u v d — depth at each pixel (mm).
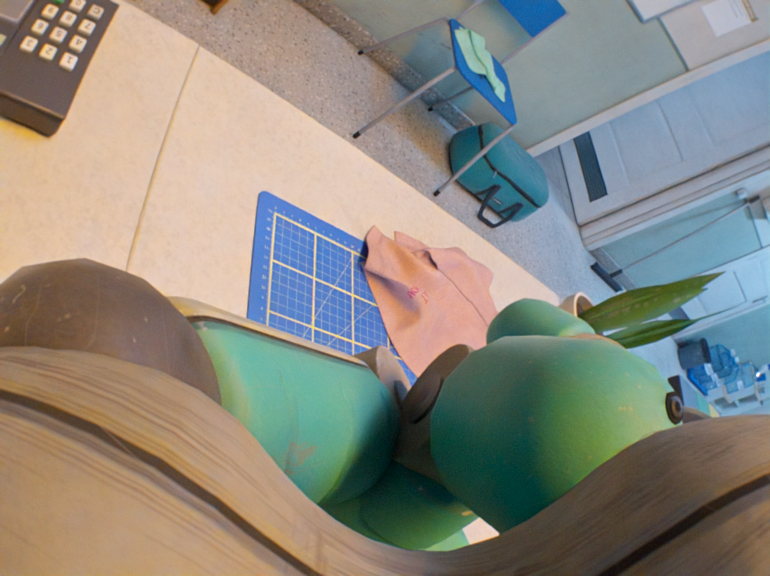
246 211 504
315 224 566
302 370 56
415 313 608
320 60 2055
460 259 692
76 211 371
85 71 368
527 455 52
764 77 2908
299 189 568
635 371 54
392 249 640
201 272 445
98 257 376
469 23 2187
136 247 405
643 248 3680
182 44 502
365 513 86
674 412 53
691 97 3339
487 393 60
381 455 76
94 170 392
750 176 2922
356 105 2135
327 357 69
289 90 1851
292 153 578
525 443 52
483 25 2194
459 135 2516
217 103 517
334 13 2128
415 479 80
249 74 1721
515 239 2823
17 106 320
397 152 2242
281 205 538
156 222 426
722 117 3114
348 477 66
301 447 51
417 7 2119
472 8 2001
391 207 683
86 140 391
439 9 2127
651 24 2087
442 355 88
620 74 2379
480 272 758
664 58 2253
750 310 4507
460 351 83
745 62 3048
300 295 518
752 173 2904
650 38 2161
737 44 2070
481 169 2429
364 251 611
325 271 554
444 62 2384
